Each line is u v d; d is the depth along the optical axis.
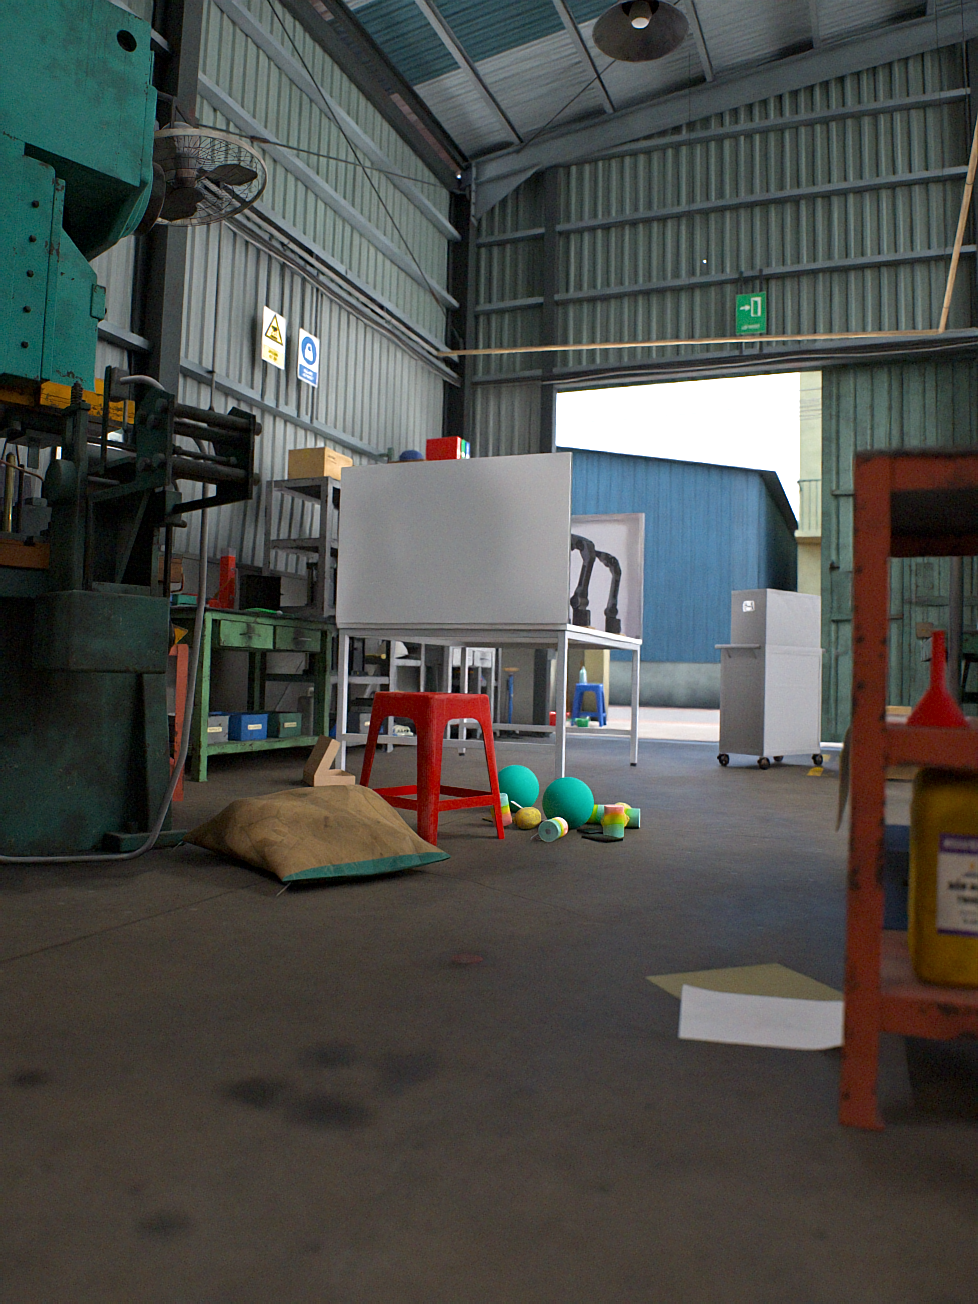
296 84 6.236
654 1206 0.893
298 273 6.244
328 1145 0.999
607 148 8.112
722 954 1.760
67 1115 1.037
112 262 4.722
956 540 1.616
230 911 1.979
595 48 7.258
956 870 1.084
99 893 2.088
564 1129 1.052
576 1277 0.779
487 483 4.344
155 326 4.887
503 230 8.592
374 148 7.020
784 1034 1.352
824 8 6.985
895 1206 0.891
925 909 1.100
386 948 1.750
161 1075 1.158
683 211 7.837
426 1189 0.917
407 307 7.818
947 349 6.985
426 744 2.801
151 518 2.414
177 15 4.950
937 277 7.133
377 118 7.284
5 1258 0.768
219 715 4.572
